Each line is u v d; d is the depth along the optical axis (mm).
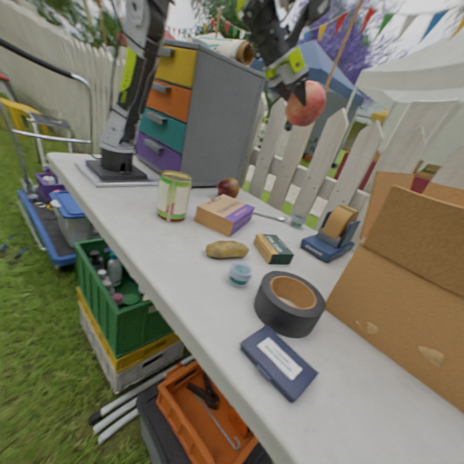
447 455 313
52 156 794
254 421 292
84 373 925
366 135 744
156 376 979
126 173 748
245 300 438
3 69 4001
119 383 875
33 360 943
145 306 751
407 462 289
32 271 1288
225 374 314
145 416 705
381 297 398
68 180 681
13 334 999
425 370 376
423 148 658
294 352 351
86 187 664
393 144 746
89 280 844
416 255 346
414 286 363
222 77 729
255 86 827
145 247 498
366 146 749
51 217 1427
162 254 493
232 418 727
